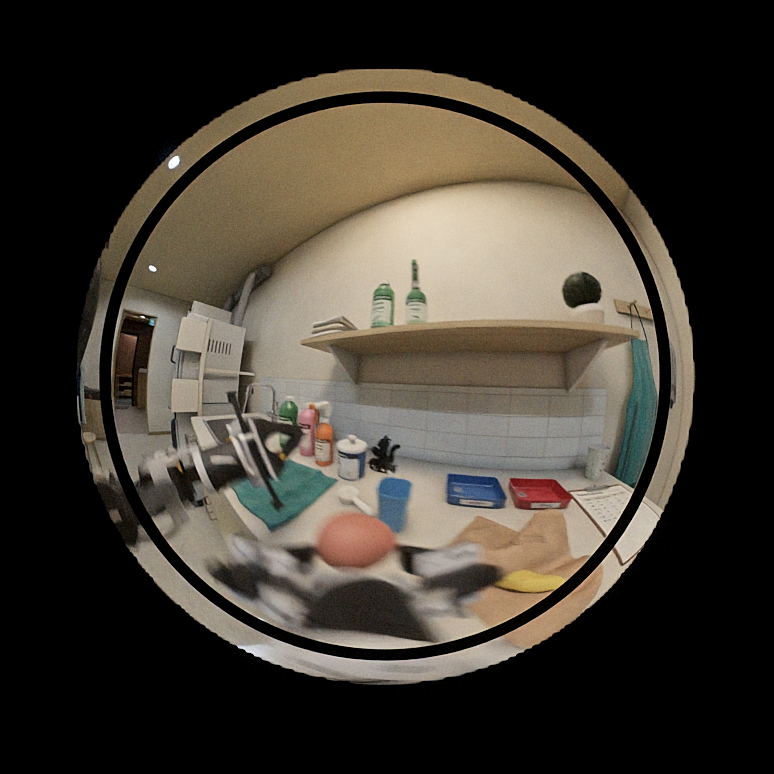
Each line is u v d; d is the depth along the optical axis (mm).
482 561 121
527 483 307
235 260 1141
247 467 134
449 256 583
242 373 1072
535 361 431
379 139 348
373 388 671
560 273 379
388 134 316
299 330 940
